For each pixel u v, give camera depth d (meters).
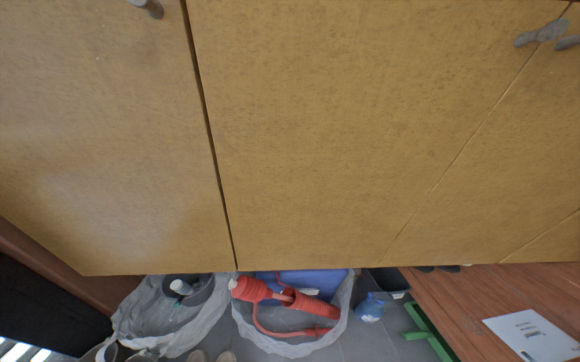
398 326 0.652
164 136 0.219
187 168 0.248
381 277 0.784
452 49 0.181
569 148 0.266
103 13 0.151
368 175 0.275
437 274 0.704
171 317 0.650
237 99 0.198
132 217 0.301
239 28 0.162
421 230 0.374
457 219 0.358
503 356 0.466
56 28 0.155
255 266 0.425
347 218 0.336
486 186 0.305
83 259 0.367
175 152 0.233
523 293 0.623
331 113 0.213
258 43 0.169
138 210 0.292
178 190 0.271
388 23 0.166
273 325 0.639
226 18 0.157
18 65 0.169
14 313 0.328
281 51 0.174
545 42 0.182
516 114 0.228
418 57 0.184
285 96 0.199
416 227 0.366
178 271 0.419
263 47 0.171
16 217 0.286
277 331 0.622
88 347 0.465
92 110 0.196
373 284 0.666
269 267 0.432
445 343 0.605
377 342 0.604
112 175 0.248
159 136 0.218
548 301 0.566
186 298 0.583
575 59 0.193
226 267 0.420
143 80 0.182
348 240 0.381
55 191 0.259
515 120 0.233
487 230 0.389
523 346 0.488
